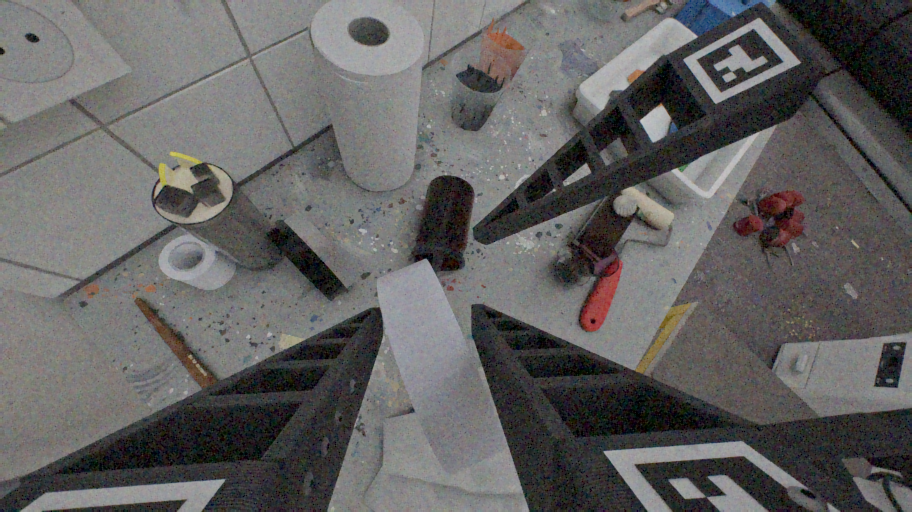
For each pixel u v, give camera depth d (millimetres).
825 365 1335
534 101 602
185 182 285
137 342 364
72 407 521
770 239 1736
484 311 102
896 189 66
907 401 1066
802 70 71
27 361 399
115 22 244
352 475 357
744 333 1571
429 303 88
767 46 75
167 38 275
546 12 700
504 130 565
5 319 343
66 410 515
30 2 188
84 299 369
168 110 315
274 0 317
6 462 496
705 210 585
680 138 81
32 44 199
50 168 277
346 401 59
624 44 710
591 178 92
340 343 71
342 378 57
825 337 1649
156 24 263
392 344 82
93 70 228
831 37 72
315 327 402
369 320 89
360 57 290
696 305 585
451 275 456
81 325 360
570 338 456
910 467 61
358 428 373
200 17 282
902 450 54
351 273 360
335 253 337
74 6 202
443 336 82
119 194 336
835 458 58
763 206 1825
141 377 353
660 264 527
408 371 79
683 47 85
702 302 1589
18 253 304
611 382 50
